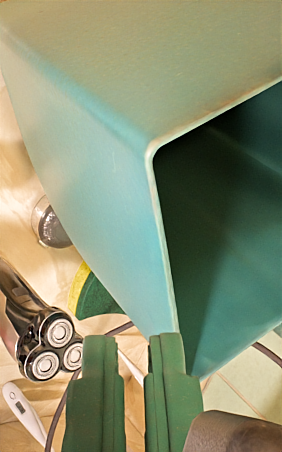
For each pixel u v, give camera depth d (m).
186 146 0.594
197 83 0.333
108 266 0.450
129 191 0.342
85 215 0.441
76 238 0.501
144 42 0.378
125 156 0.323
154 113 0.319
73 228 0.496
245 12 0.384
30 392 0.790
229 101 0.317
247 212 0.536
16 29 0.433
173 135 0.305
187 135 0.603
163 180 0.569
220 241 0.517
